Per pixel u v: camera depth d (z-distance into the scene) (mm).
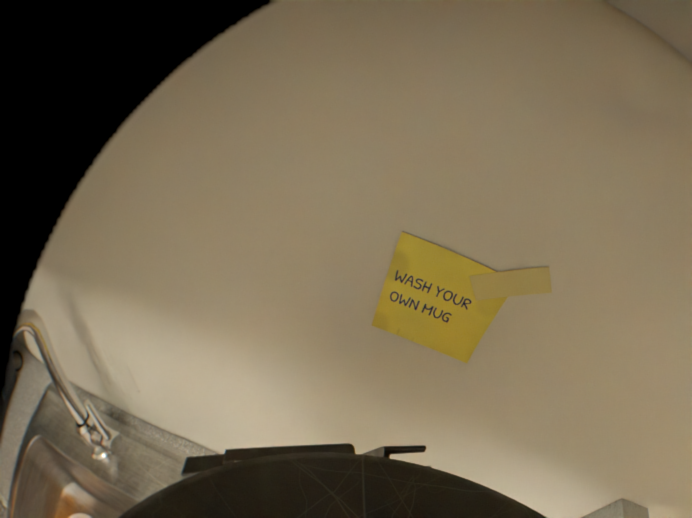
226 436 341
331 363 245
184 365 227
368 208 141
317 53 52
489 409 294
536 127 108
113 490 247
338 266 172
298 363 243
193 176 86
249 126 76
